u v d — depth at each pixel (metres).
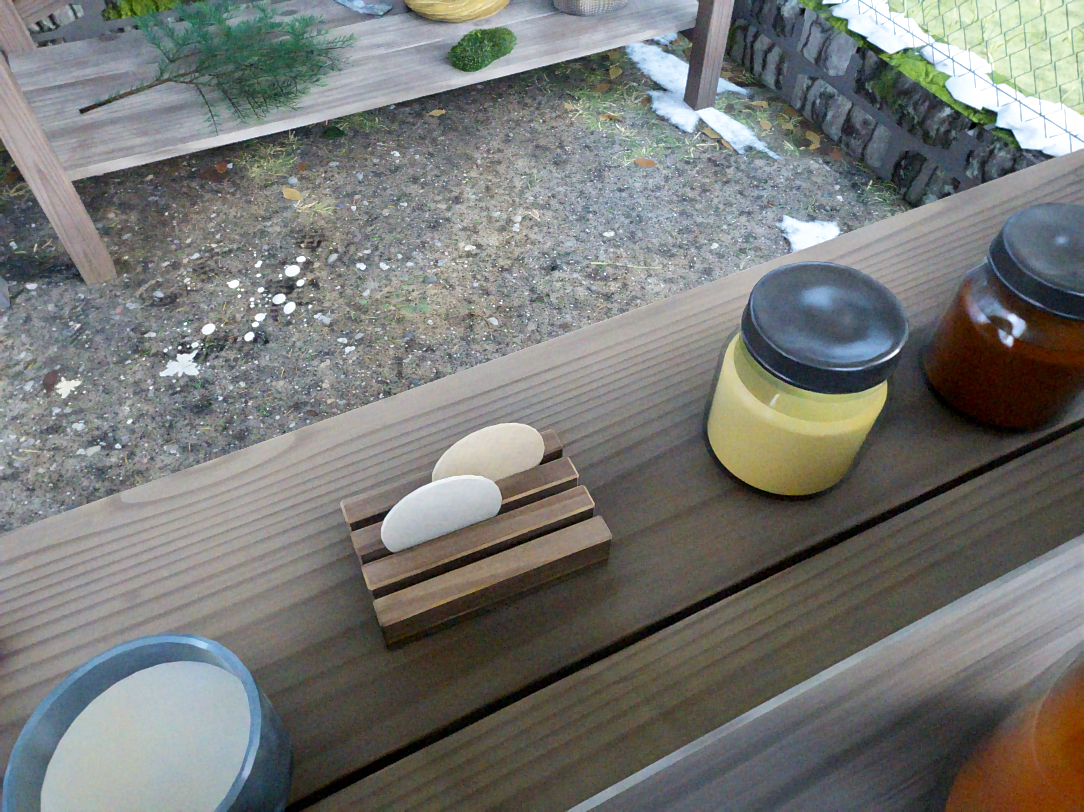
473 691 0.291
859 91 1.788
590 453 0.356
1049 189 0.476
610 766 0.276
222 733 0.254
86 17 1.942
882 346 0.290
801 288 0.308
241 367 1.451
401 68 1.702
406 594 0.290
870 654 0.168
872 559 0.326
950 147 1.633
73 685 0.248
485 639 0.303
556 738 0.281
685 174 1.819
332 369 1.450
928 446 0.361
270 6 1.856
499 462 0.315
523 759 0.277
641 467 0.352
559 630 0.306
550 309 1.550
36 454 1.330
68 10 1.913
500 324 1.524
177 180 1.784
